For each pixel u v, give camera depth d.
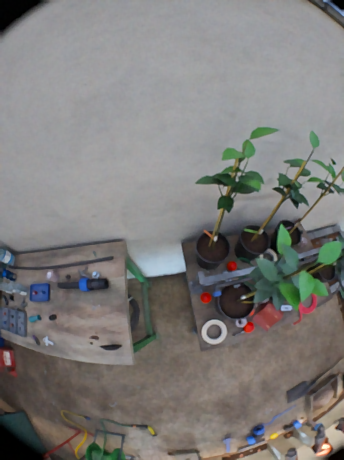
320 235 1.232
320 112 0.331
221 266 0.859
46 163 0.360
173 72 0.251
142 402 0.840
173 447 0.499
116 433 0.548
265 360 1.062
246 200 0.721
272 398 0.806
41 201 0.475
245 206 0.762
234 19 0.124
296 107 0.332
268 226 1.006
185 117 0.361
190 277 0.825
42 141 0.297
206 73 0.260
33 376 0.716
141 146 0.415
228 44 0.190
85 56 0.161
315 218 1.061
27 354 0.860
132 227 0.752
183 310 1.360
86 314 0.587
